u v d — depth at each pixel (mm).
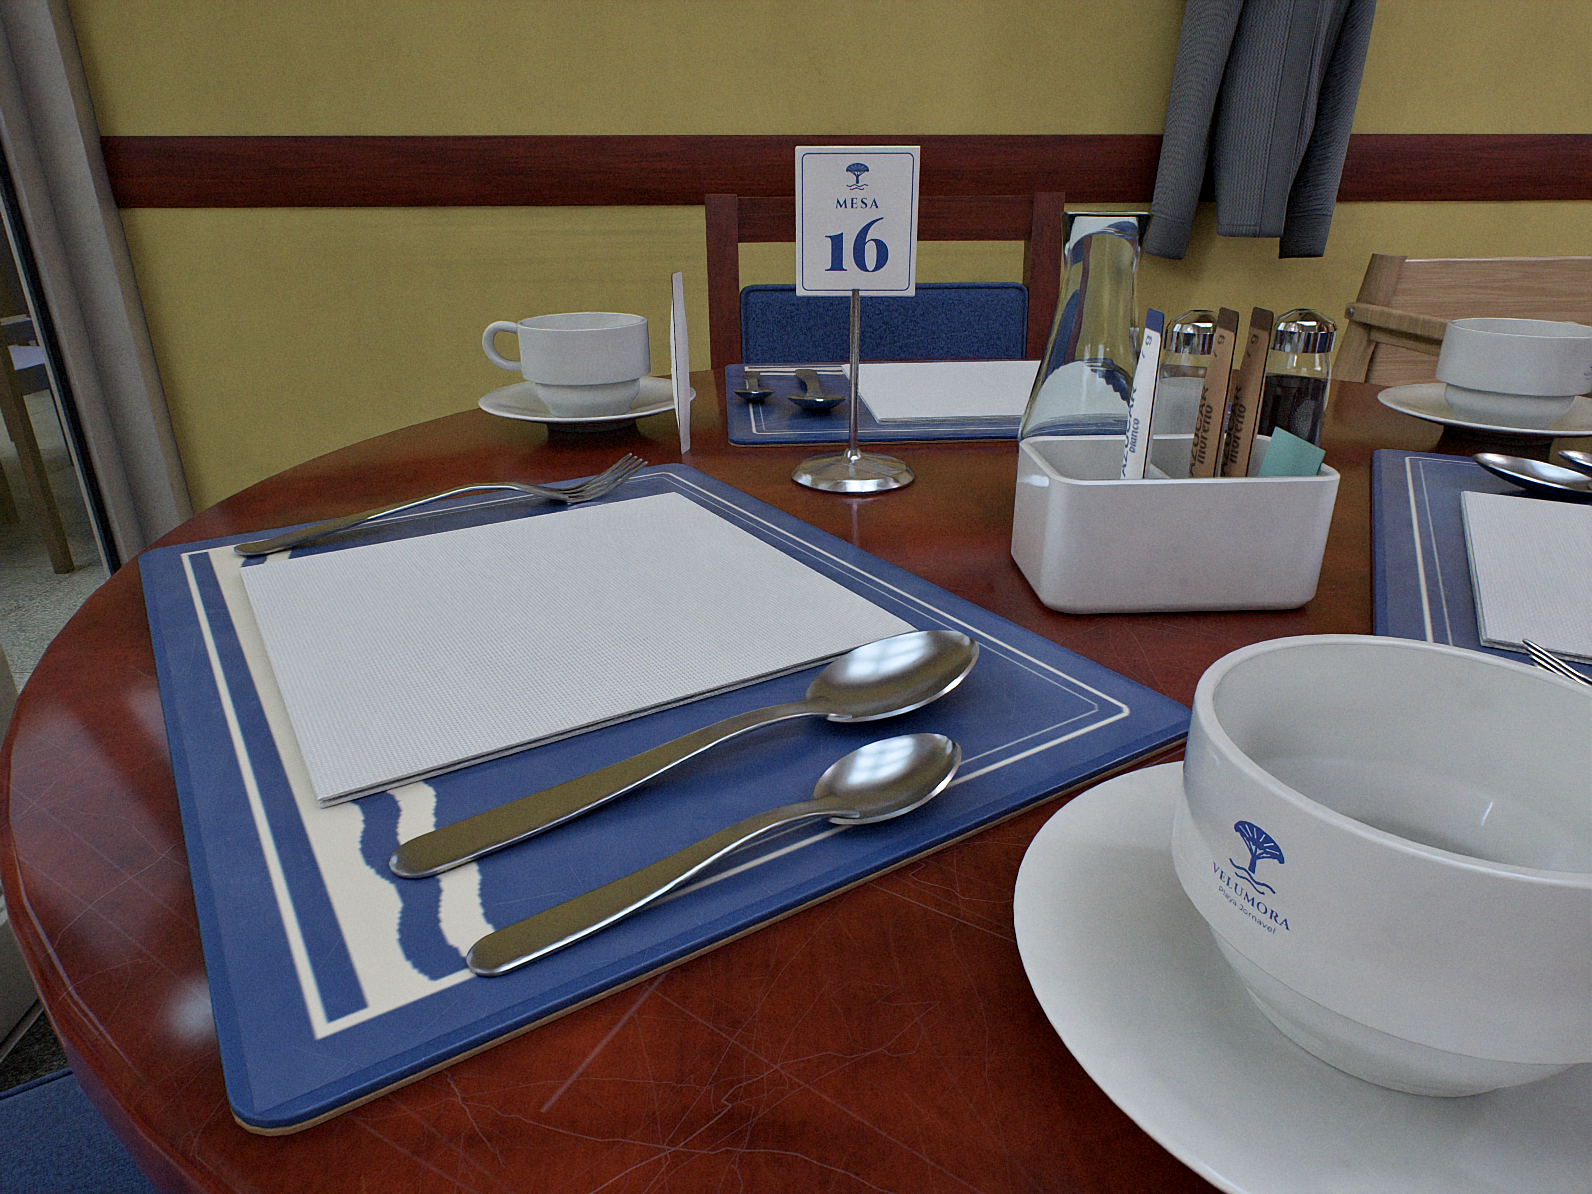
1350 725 227
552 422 633
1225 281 1519
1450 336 644
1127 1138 185
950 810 271
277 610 384
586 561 430
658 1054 203
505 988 213
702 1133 186
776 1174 178
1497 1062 168
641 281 1466
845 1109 191
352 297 1450
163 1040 206
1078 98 1410
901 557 459
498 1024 204
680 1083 196
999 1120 188
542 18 1332
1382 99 1435
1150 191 1457
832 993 217
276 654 349
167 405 1493
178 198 1382
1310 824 162
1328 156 1330
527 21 1332
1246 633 383
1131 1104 169
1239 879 177
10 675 1175
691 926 230
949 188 1439
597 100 1373
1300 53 1252
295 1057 196
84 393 1394
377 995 211
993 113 1410
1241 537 385
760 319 1187
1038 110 1412
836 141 1407
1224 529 383
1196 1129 166
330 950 223
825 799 265
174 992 218
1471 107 1447
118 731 319
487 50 1342
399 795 278
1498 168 1476
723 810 271
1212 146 1393
